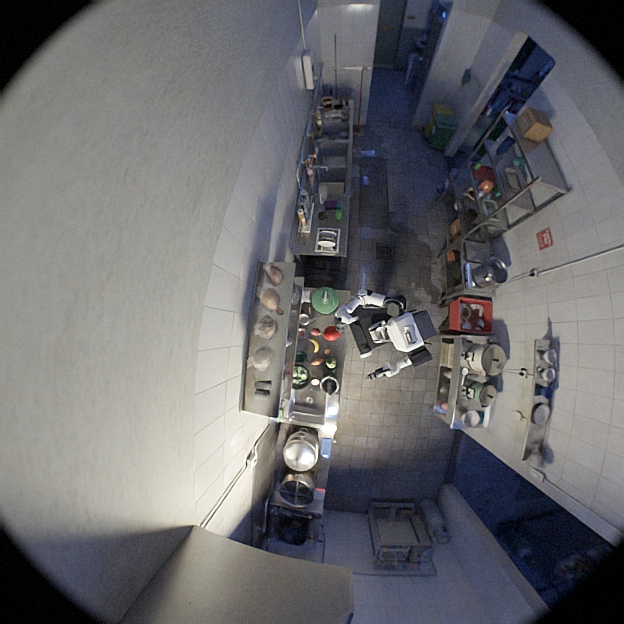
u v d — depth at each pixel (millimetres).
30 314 172
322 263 2499
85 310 269
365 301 1374
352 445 2324
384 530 1802
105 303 313
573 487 613
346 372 2488
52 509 147
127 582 214
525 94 1959
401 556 1307
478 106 1728
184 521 487
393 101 3146
